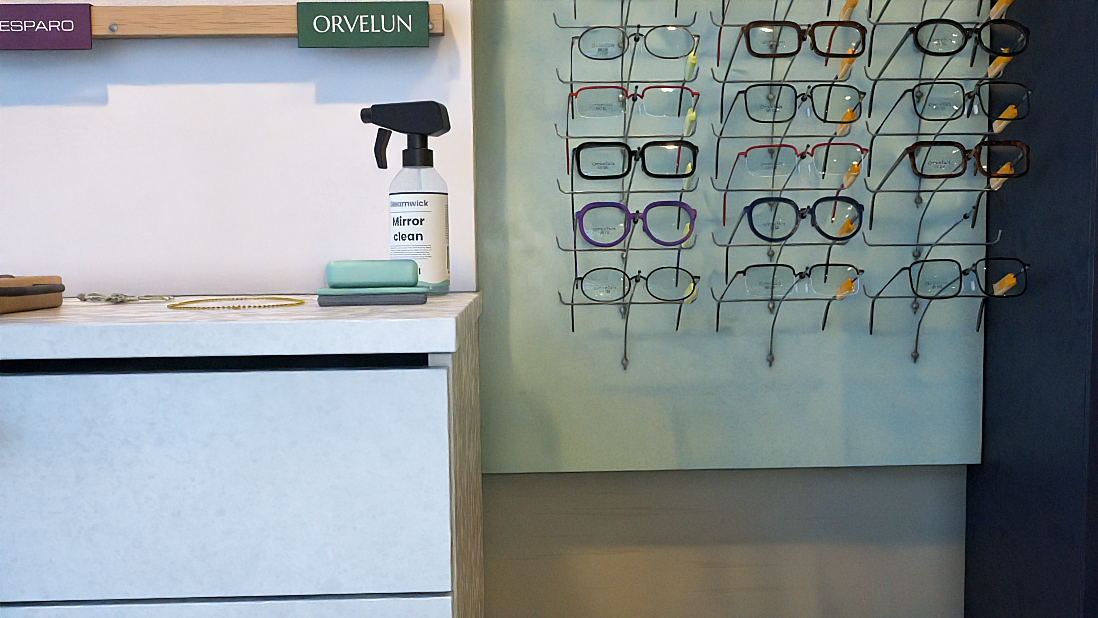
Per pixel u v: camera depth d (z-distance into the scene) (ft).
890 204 3.712
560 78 3.491
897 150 3.697
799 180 3.694
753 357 3.739
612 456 3.751
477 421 3.461
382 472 2.221
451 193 3.480
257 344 2.152
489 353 3.707
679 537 3.933
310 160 3.457
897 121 3.689
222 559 2.225
